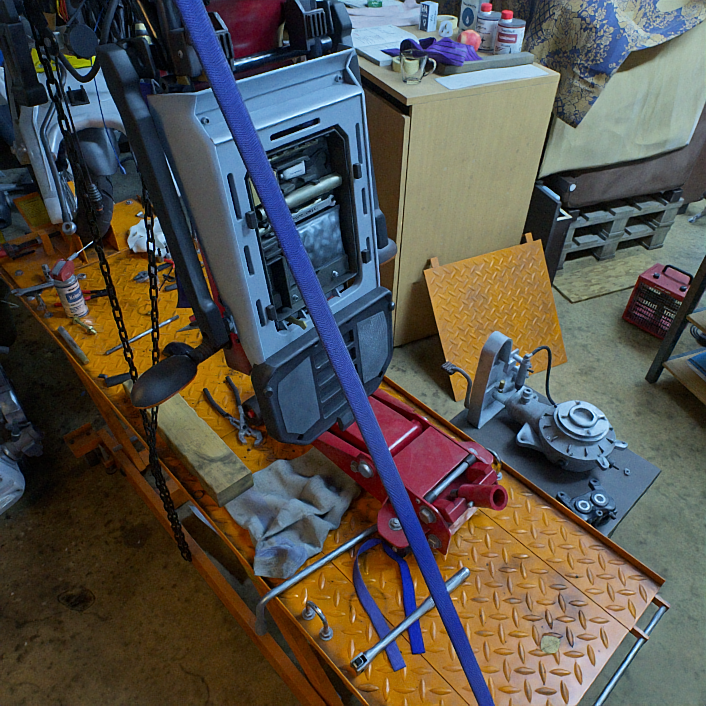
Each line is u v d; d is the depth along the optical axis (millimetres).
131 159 3710
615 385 2393
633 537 1885
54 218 1463
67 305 1754
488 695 851
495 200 2237
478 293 2328
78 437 2023
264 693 1533
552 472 1555
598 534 1264
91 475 2028
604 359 2508
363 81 2155
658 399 2338
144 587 1738
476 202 2201
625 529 1905
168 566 1788
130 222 2207
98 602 1703
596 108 2377
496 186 2195
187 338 1735
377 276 1000
